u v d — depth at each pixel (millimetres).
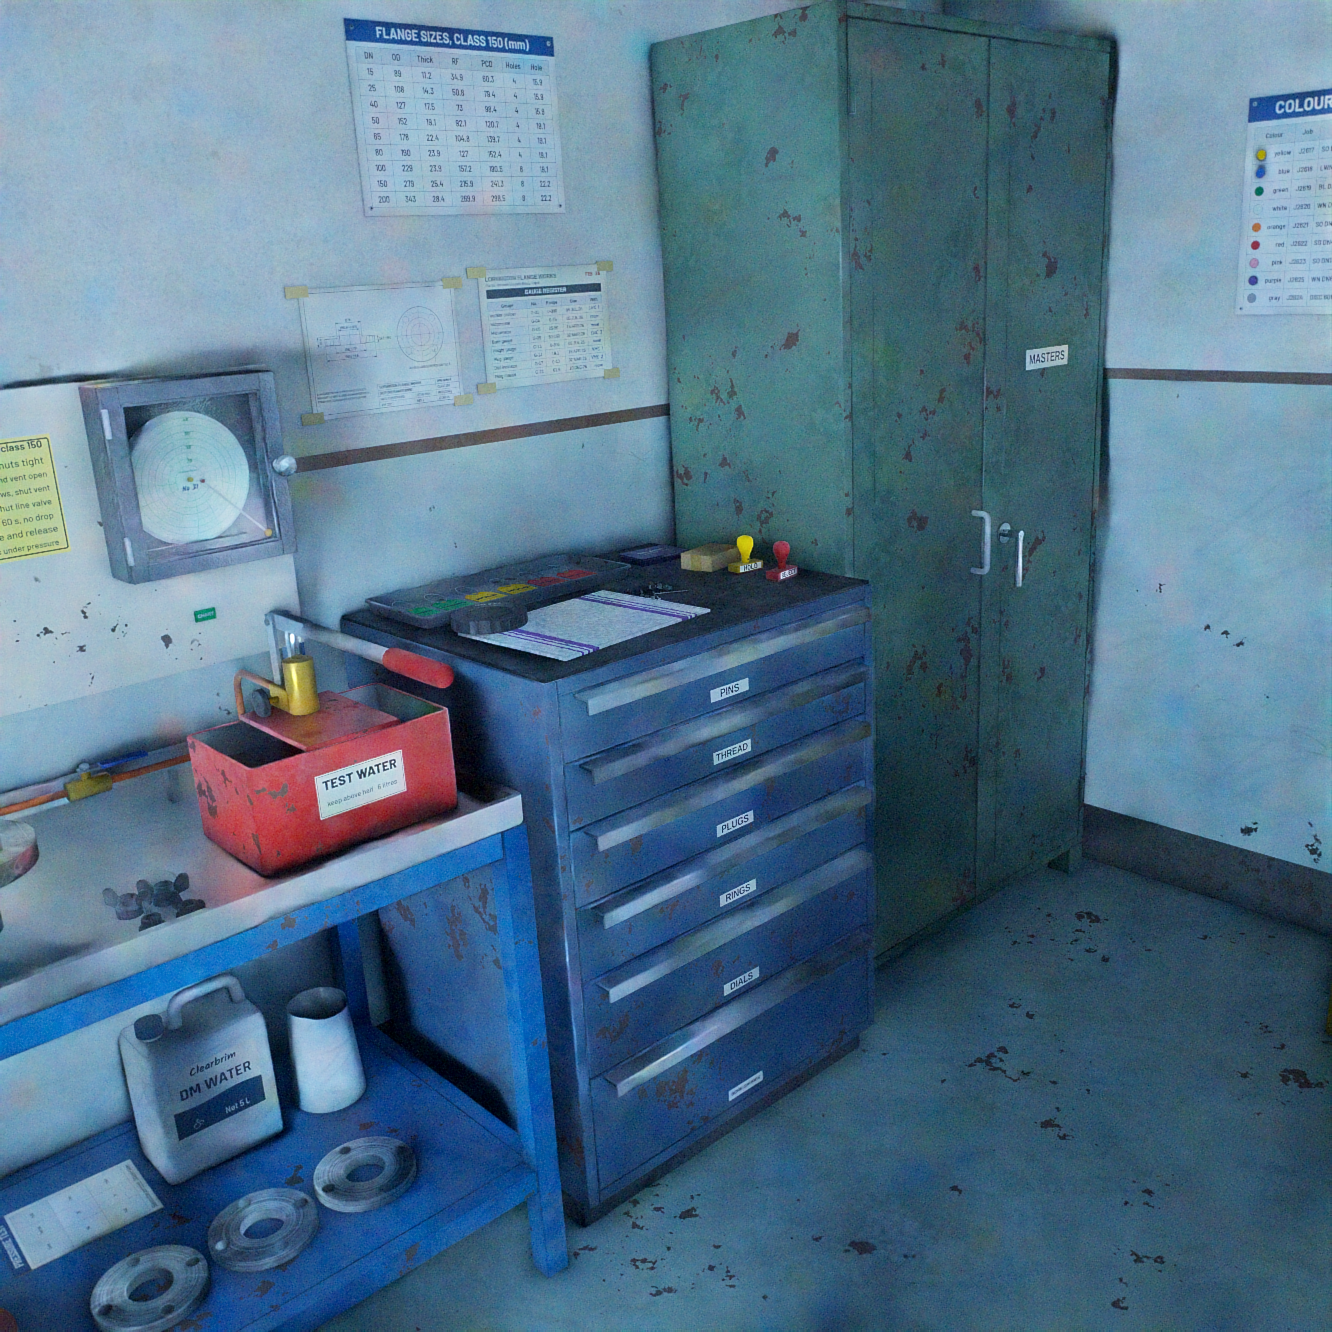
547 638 1974
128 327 1893
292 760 1637
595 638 1960
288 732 1706
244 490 1989
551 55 2296
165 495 1906
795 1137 2283
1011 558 2748
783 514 2457
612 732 1889
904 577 2502
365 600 2189
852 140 2179
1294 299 2574
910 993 2711
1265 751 2849
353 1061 2110
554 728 1812
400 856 1656
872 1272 1966
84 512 1854
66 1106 2044
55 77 1764
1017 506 2728
